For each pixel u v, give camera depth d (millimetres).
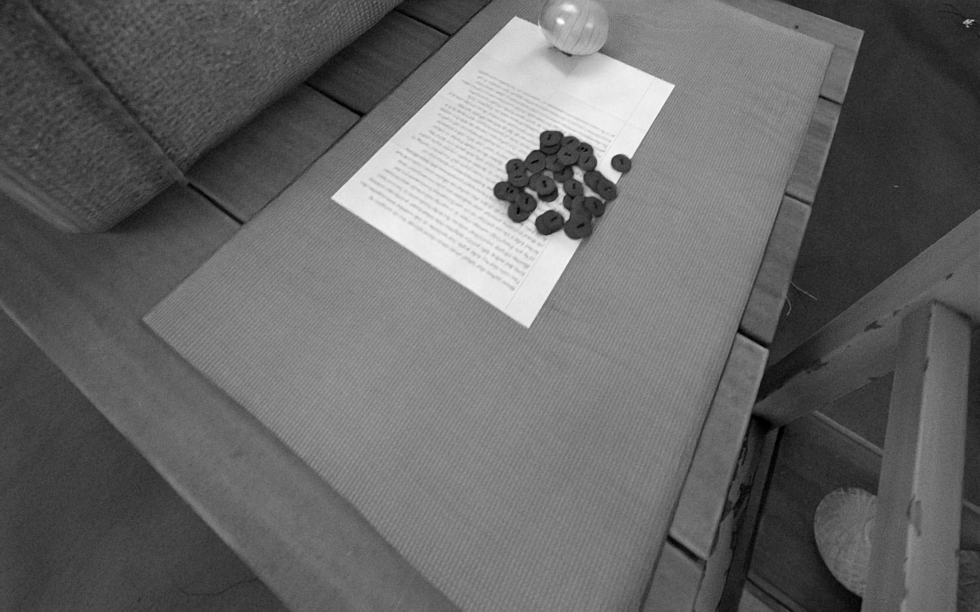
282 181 480
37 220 447
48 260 424
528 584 305
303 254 432
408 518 323
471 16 641
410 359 382
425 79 567
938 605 250
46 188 357
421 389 369
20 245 432
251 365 376
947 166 1030
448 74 573
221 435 351
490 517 325
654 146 517
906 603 250
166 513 644
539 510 328
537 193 474
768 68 594
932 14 1344
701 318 408
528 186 477
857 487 572
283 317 398
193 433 351
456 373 377
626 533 322
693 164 504
